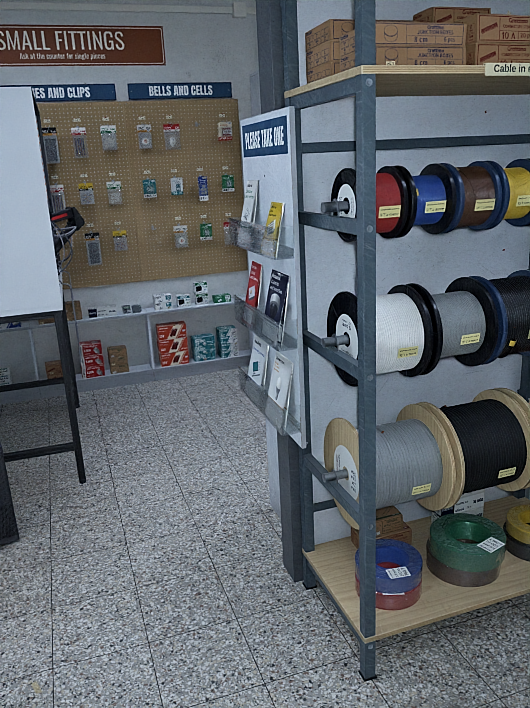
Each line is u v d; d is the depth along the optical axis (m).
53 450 3.018
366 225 1.461
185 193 4.382
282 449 2.196
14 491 3.056
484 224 1.738
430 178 1.658
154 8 4.013
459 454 1.831
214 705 1.780
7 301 2.757
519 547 2.100
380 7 1.842
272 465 2.701
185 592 2.265
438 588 1.985
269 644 1.998
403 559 1.996
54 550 2.558
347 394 2.150
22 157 2.627
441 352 1.720
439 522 2.113
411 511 2.376
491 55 1.545
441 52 1.466
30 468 3.289
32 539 2.644
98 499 2.942
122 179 4.222
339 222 1.585
